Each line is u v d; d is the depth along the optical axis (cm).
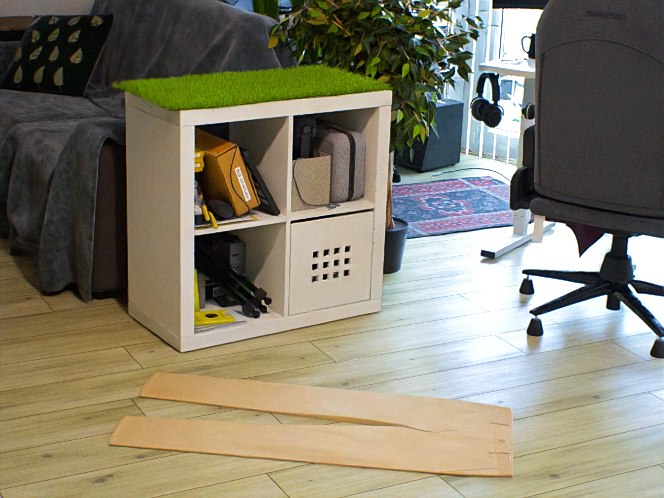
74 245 442.8
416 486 325.2
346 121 436.4
